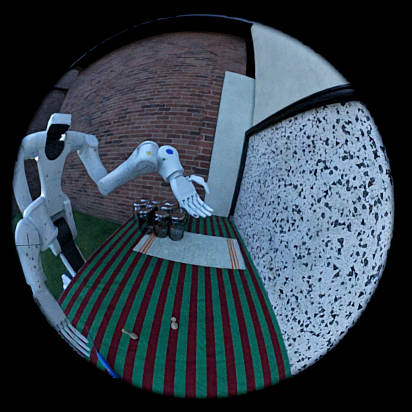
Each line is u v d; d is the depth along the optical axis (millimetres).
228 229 962
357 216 107
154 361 104
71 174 1622
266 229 565
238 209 1042
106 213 1966
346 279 90
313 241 260
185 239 746
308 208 306
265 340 189
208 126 1111
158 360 113
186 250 649
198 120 1475
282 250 408
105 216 1989
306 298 200
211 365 118
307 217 307
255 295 404
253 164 816
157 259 545
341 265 127
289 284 305
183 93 1294
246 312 326
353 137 80
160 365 95
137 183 1785
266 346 161
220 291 427
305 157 318
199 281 468
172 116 1439
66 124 157
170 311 309
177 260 564
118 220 2017
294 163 386
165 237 726
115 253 495
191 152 1646
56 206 250
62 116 115
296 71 210
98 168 426
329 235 200
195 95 1314
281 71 346
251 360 118
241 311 332
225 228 971
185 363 121
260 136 701
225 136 1156
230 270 551
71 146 260
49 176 177
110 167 1665
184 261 567
